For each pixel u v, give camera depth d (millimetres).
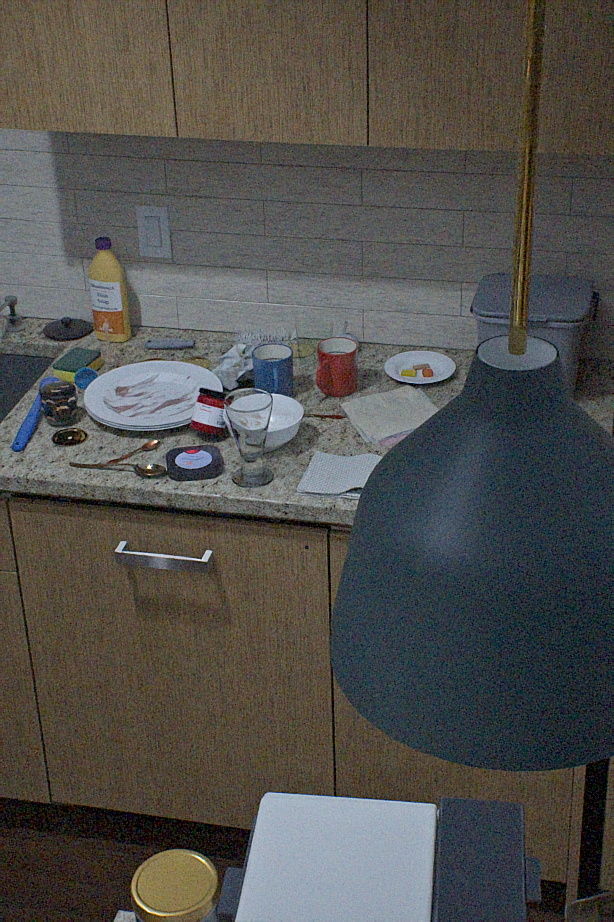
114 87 2567
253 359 2778
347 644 820
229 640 2687
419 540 761
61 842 3058
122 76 2554
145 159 2946
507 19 2354
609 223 2788
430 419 806
